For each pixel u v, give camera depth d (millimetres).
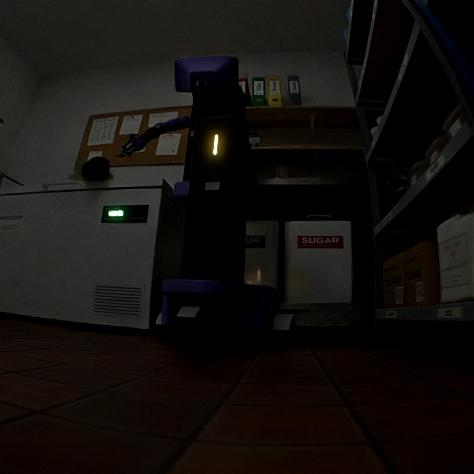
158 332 1815
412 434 258
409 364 705
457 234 720
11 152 2808
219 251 1166
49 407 322
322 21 2273
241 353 1025
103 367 633
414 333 1750
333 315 1563
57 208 1770
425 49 788
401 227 1416
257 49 2717
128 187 1744
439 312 742
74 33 2408
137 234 1665
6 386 374
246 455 238
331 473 193
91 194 1763
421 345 1098
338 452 236
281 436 288
